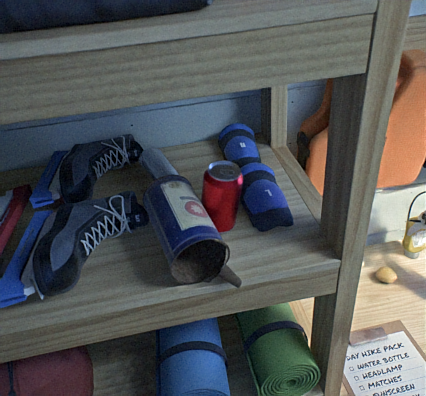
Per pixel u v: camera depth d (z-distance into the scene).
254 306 0.663
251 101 0.988
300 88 0.994
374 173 0.544
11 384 0.708
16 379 0.729
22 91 0.402
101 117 0.944
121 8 0.400
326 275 0.651
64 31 0.396
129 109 0.943
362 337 1.044
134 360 0.968
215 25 0.398
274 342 0.827
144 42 0.395
